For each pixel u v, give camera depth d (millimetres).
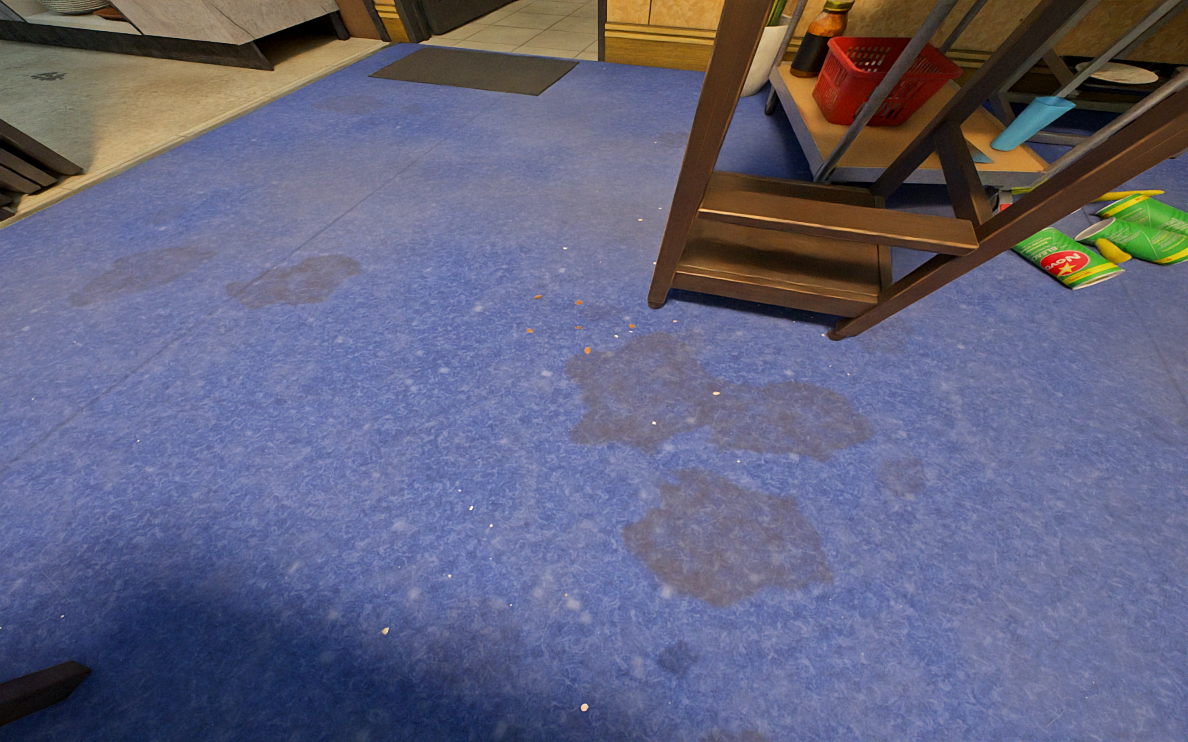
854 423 543
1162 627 405
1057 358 607
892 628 405
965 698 373
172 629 407
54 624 410
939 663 388
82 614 415
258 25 1231
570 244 775
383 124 1085
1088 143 637
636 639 401
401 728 362
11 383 587
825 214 398
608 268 733
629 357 611
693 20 1179
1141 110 578
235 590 428
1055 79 1081
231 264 743
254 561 444
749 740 357
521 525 466
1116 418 546
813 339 631
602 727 362
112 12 1327
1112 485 491
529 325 651
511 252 761
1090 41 998
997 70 457
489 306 676
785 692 376
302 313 668
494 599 422
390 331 644
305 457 517
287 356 615
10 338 638
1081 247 670
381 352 619
